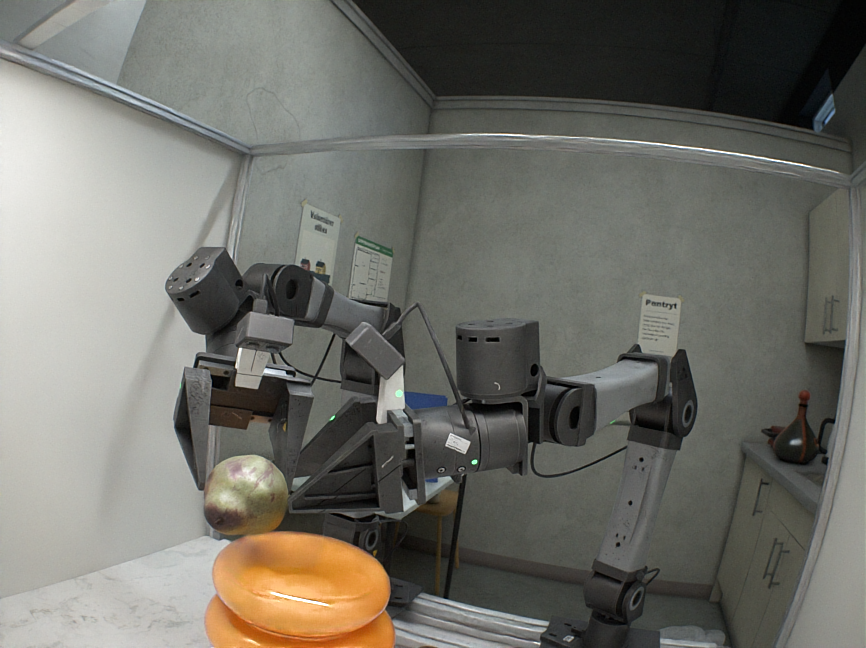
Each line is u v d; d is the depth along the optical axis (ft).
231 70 5.017
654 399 2.086
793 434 6.438
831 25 7.389
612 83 13.487
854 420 2.074
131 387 2.809
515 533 9.561
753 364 8.280
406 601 2.701
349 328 2.417
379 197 8.750
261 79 5.511
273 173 6.080
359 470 1.402
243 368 1.605
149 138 2.658
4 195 1.846
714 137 8.519
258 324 1.477
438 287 10.150
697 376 8.615
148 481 2.965
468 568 9.571
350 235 8.040
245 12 4.955
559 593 8.704
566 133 9.425
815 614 1.924
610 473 9.055
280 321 1.515
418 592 2.895
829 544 2.042
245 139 5.491
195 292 1.670
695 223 8.661
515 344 1.514
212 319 1.716
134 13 3.211
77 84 2.070
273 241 6.302
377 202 8.709
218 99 4.948
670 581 8.582
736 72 10.969
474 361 1.516
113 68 3.210
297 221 6.709
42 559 2.156
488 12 10.926
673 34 10.176
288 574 1.454
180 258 3.074
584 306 9.290
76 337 2.403
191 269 1.700
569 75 13.546
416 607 2.807
